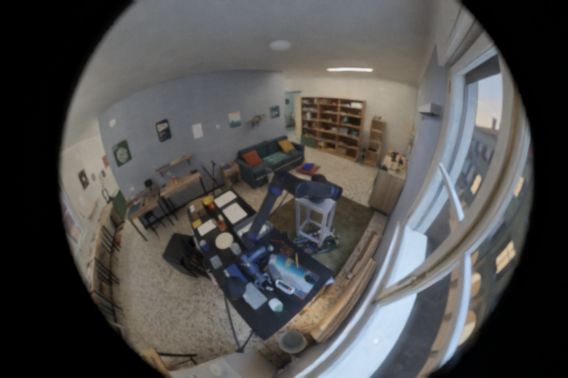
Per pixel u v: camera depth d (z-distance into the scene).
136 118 1.208
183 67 1.245
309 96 4.452
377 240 1.909
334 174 3.725
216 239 1.184
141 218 1.686
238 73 2.509
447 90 0.416
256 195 3.032
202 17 0.393
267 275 0.876
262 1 0.421
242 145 3.402
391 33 0.648
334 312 0.739
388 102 3.055
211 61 1.483
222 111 2.658
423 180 0.815
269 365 0.419
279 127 4.115
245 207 1.634
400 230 1.016
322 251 1.819
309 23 0.812
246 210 1.590
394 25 0.495
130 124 1.133
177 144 2.130
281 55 1.886
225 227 1.346
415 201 0.910
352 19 0.629
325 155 4.822
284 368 0.359
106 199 1.135
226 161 3.205
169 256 1.097
